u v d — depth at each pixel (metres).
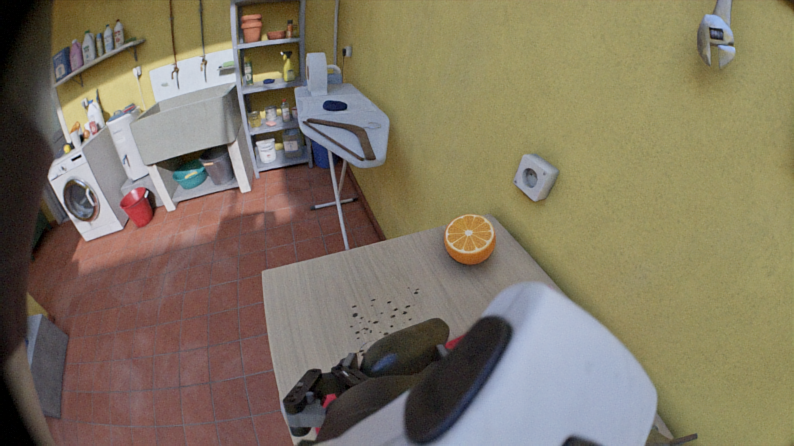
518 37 0.417
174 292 1.048
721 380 0.153
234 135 1.492
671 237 0.258
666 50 0.191
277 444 0.678
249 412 0.744
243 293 1.185
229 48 1.416
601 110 0.322
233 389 0.797
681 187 0.233
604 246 0.372
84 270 0.815
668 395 0.241
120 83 0.941
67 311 0.530
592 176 0.371
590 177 0.375
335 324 0.354
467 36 0.544
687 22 0.143
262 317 1.111
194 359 0.827
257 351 0.971
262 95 1.840
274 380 0.891
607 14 0.245
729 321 0.163
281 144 2.239
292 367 0.290
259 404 0.787
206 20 1.146
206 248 1.345
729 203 0.167
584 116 0.354
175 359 0.782
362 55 1.300
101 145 0.919
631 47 0.237
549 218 0.477
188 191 1.594
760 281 0.121
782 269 0.088
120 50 0.746
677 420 0.208
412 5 0.715
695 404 0.185
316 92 1.195
